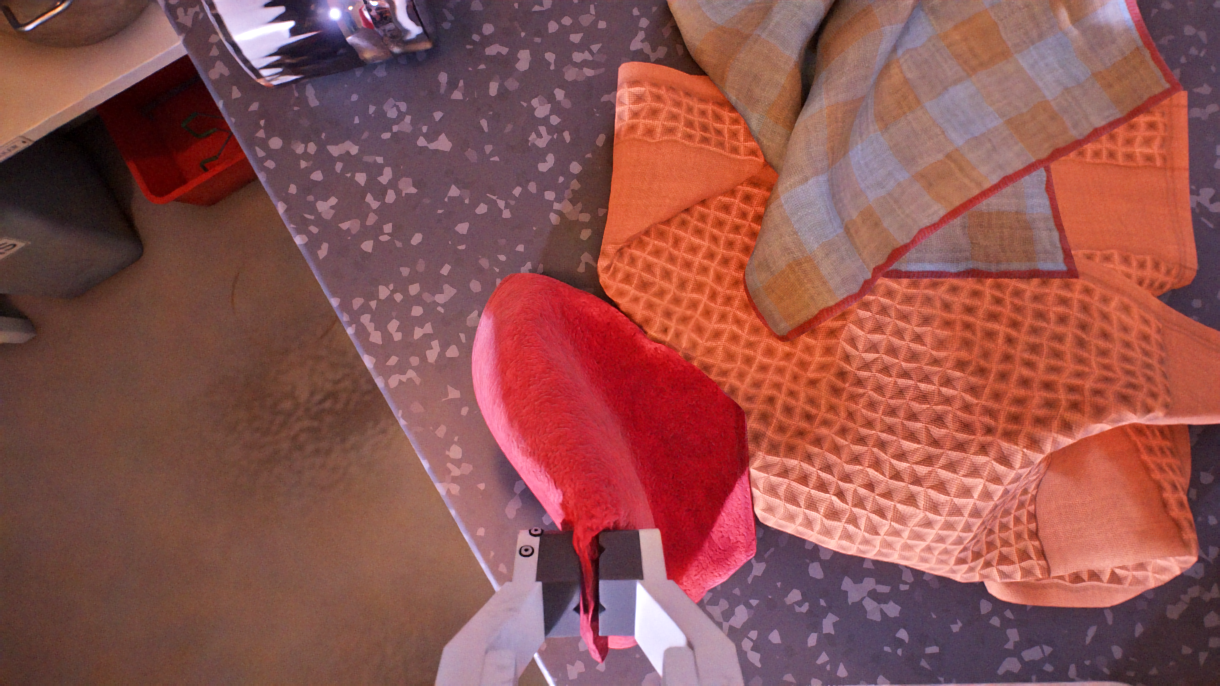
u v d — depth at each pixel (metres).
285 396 1.162
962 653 0.248
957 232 0.246
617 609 0.139
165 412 1.162
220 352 1.170
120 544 1.143
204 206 1.185
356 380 1.162
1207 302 0.258
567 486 0.157
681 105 0.253
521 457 0.176
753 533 0.240
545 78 0.270
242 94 0.271
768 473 0.234
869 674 0.248
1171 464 0.241
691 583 0.245
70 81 0.778
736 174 0.251
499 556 0.253
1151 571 0.237
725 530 0.245
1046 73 0.264
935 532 0.220
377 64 0.272
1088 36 0.265
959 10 0.265
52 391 1.168
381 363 0.261
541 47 0.272
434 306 0.262
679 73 0.257
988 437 0.213
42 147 1.065
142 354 1.172
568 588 0.136
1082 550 0.235
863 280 0.232
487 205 0.266
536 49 0.271
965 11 0.265
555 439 0.172
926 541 0.224
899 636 0.249
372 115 0.270
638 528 0.165
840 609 0.250
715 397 0.239
